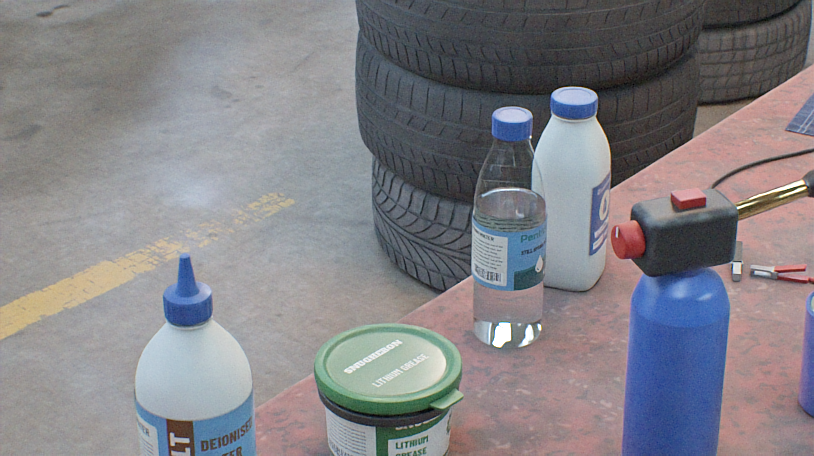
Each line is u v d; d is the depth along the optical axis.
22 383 3.220
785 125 2.066
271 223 3.730
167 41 4.557
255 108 4.212
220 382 1.313
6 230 3.708
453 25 3.166
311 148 4.030
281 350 3.311
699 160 1.990
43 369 3.259
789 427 1.551
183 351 1.308
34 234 3.693
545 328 1.690
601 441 1.534
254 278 3.536
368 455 1.464
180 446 1.324
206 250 3.633
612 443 1.531
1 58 4.468
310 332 3.364
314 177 3.908
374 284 3.515
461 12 3.148
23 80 4.354
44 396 3.184
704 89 4.186
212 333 1.318
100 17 4.696
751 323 1.697
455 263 3.405
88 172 3.932
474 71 3.192
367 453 1.464
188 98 4.261
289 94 4.279
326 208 3.786
